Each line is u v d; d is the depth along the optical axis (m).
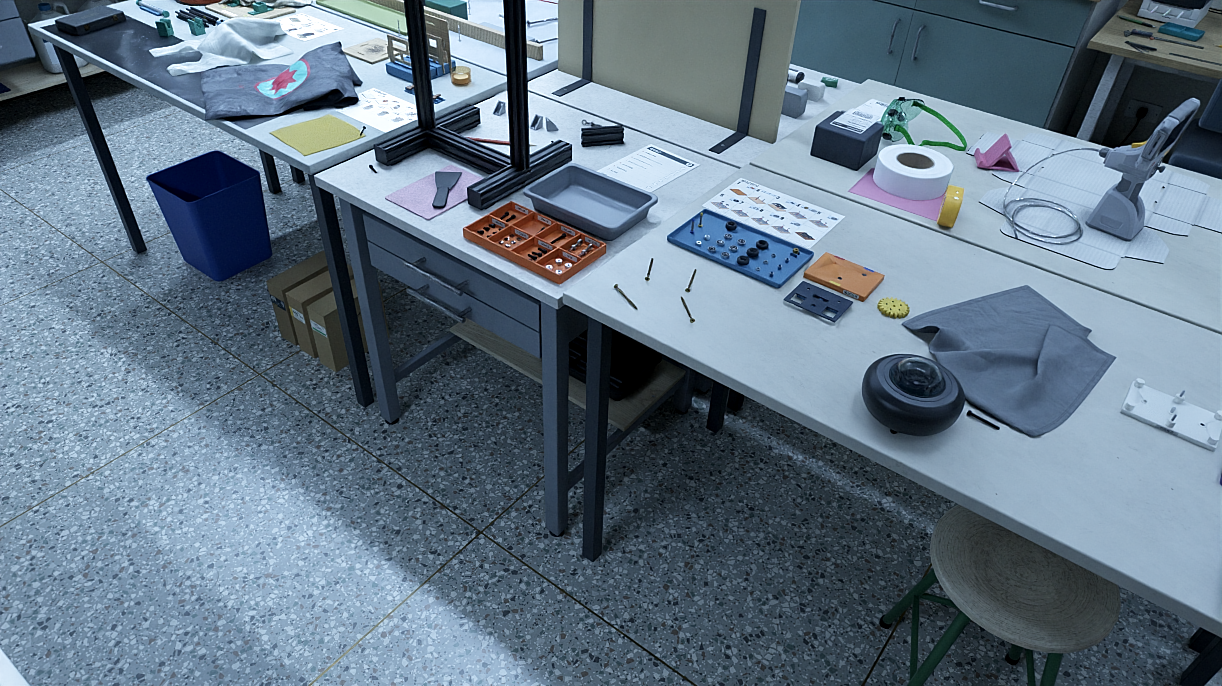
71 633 1.786
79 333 2.550
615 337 2.296
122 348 2.503
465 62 2.288
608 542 2.015
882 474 2.214
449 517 2.057
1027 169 1.762
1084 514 1.128
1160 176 1.895
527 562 1.963
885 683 1.759
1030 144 2.001
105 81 3.991
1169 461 1.210
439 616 1.846
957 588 1.406
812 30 3.404
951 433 1.239
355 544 1.986
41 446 2.192
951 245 1.644
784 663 1.787
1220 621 1.007
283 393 2.377
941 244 1.645
